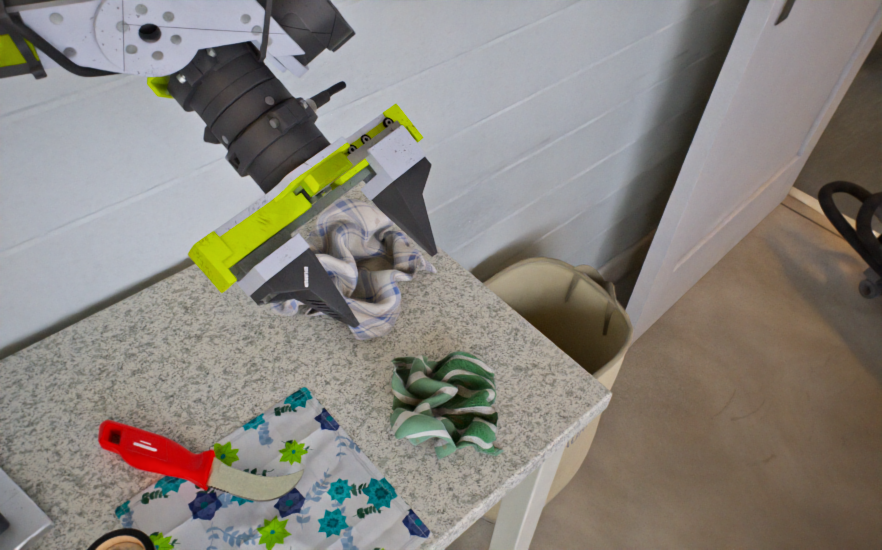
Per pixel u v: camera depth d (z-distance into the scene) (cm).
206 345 82.0
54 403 76.3
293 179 45.1
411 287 89.2
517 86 118.9
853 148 258.4
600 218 176.9
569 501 164.2
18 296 79.1
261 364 80.5
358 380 79.6
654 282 172.5
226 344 82.2
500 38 108.7
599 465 170.6
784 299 208.7
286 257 44.4
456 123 113.5
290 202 46.8
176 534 67.4
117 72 42.9
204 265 44.0
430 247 51.7
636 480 168.5
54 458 72.2
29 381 78.0
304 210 47.1
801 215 233.5
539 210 151.6
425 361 79.8
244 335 83.1
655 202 196.2
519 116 124.8
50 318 83.6
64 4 38.1
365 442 74.6
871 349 198.0
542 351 83.4
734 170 172.7
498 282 144.2
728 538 160.6
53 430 74.2
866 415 183.8
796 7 130.5
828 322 203.7
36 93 67.5
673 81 158.0
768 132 175.4
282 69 47.2
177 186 84.3
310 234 90.8
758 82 140.2
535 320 160.9
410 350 82.7
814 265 218.5
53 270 80.0
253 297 46.2
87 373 78.9
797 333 200.5
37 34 37.7
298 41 45.3
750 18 124.7
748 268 216.5
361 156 49.2
